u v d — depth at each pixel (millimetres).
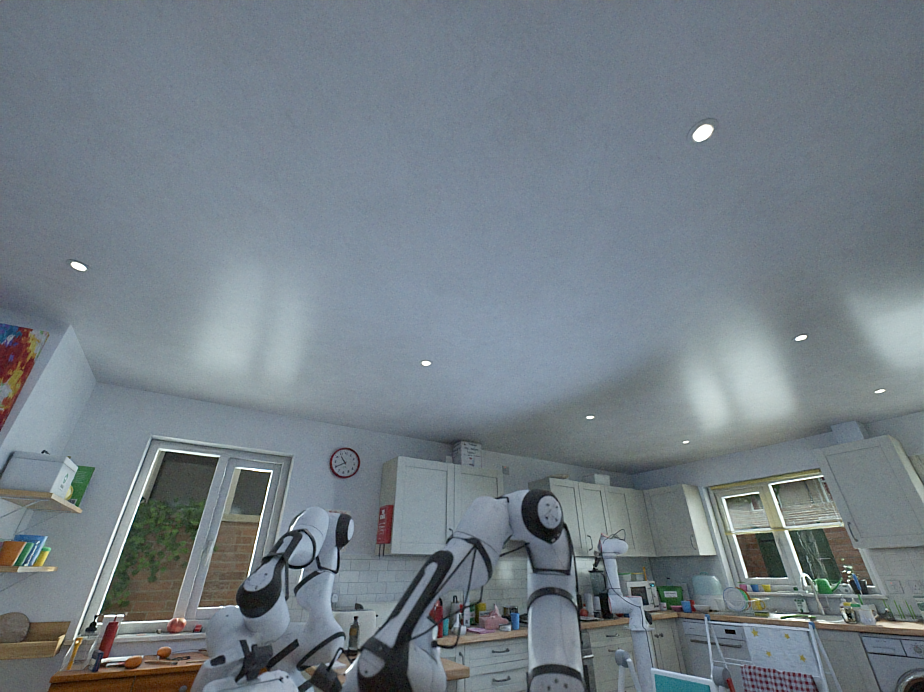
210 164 1184
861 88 993
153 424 2648
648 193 1286
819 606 3292
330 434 3282
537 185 1259
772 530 3823
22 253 1509
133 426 2583
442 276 1652
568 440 3787
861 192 1277
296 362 2334
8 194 1267
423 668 661
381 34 896
